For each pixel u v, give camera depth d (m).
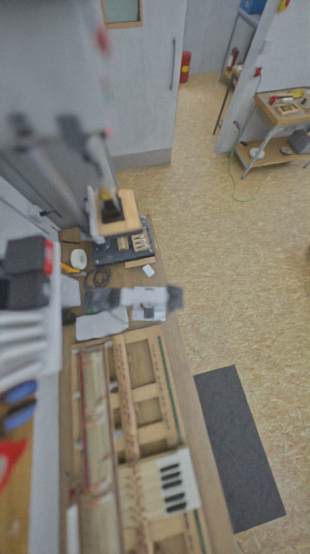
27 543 0.468
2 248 0.615
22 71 0.239
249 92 1.935
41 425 0.621
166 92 1.718
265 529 1.179
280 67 1.776
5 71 0.236
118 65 1.461
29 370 0.391
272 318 1.714
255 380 1.512
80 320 0.817
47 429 0.645
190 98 3.246
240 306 1.758
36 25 0.207
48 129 0.313
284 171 2.507
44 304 0.472
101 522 0.509
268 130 2.464
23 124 0.278
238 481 1.265
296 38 1.589
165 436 0.676
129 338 0.812
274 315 1.725
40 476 0.572
